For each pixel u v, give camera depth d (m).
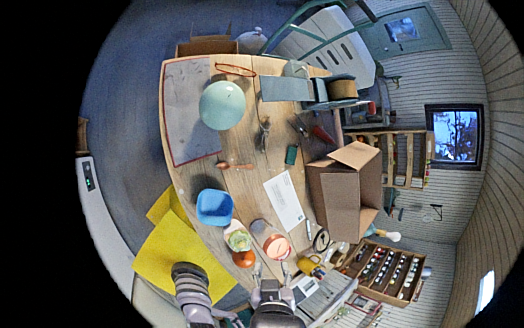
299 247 0.518
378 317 0.676
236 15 0.833
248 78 0.353
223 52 0.641
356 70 0.997
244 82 0.346
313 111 0.555
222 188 0.316
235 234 0.263
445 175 1.415
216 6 0.620
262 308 0.066
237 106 0.244
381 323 0.546
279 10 1.196
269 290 0.089
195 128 0.259
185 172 0.243
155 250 0.184
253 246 0.369
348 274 1.684
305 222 0.540
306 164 0.529
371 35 1.657
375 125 1.694
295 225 0.499
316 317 0.716
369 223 0.514
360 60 0.888
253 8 0.938
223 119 0.232
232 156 0.339
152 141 0.539
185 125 0.238
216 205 0.295
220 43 0.533
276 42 1.261
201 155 0.273
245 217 0.360
